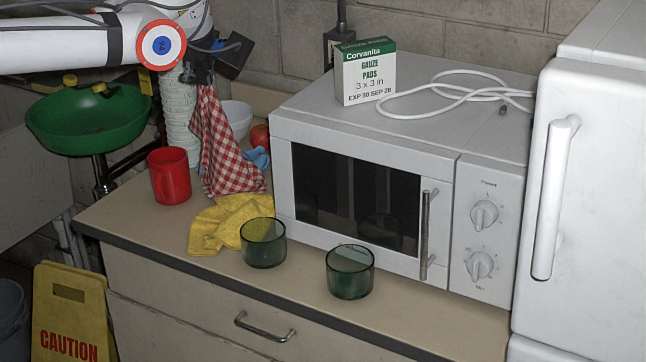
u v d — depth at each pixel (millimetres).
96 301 1939
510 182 1201
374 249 1410
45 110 2023
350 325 1335
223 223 1529
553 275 943
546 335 990
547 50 1533
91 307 1950
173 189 1631
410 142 1288
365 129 1332
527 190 911
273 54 1890
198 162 1720
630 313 912
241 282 1434
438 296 1378
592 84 812
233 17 1901
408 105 1397
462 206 1267
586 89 816
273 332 1504
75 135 1842
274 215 1595
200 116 1574
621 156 830
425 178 1280
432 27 1638
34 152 2160
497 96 1388
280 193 1468
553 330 980
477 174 1225
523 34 1544
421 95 1430
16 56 1100
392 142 1290
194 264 1484
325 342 1438
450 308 1350
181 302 1616
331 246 1463
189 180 1656
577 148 852
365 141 1309
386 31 1700
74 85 1954
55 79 2244
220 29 1940
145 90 1933
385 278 1425
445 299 1370
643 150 815
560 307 959
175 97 1694
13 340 2462
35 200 2215
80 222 1617
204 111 1575
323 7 1755
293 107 1407
